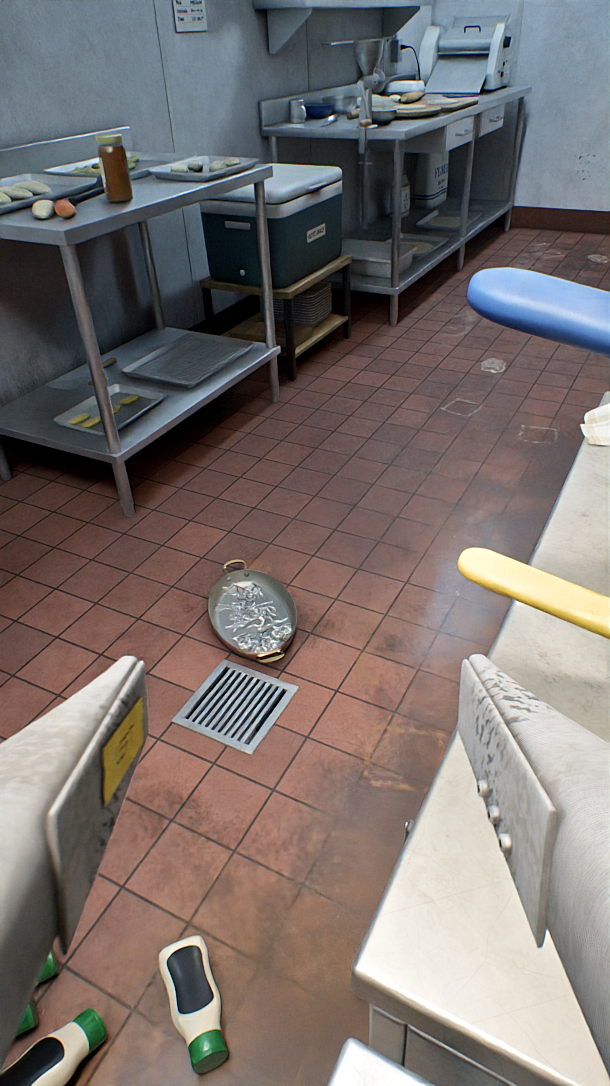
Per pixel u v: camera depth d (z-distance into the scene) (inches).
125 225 78.00
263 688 67.96
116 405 97.37
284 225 113.06
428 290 166.99
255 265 118.02
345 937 49.45
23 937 3.05
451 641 72.52
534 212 208.47
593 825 3.25
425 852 16.83
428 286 169.49
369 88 125.76
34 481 101.04
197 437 110.50
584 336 9.79
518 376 125.53
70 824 3.52
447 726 63.82
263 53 133.18
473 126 160.43
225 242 118.24
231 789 59.23
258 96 134.95
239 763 61.28
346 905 51.22
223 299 140.72
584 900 3.07
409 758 61.17
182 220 124.28
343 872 53.12
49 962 47.01
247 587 80.40
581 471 30.64
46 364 105.33
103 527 91.14
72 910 3.56
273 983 47.20
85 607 78.55
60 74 95.75
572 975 3.20
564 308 9.84
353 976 14.94
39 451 108.08
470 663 5.16
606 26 179.02
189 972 46.08
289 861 54.01
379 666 69.99
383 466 101.57
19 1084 39.98
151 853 54.89
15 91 90.56
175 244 124.17
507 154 203.77
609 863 3.03
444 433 109.12
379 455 104.19
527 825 3.68
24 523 92.43
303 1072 43.24
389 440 107.84
